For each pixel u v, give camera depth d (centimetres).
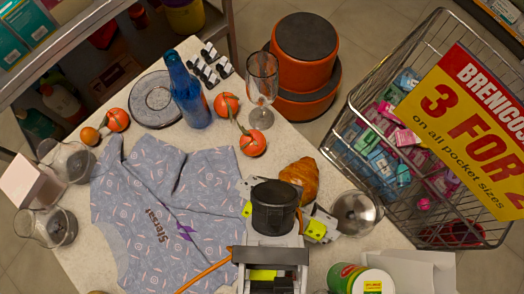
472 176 46.3
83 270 54.9
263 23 166.8
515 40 159.3
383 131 92.0
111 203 59.3
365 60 160.2
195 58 67.5
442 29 170.2
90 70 92.4
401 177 84.9
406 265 39.8
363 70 158.1
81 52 94.9
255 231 37.4
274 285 31.5
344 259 56.9
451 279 34.1
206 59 69.4
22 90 54.0
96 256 55.9
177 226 56.9
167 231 57.4
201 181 60.0
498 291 121.6
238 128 65.0
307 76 118.1
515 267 125.1
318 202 60.4
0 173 136.8
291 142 64.2
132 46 95.3
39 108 88.0
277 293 31.6
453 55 34.3
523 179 36.7
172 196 58.6
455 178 85.4
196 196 59.0
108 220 58.1
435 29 169.9
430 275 33.7
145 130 64.6
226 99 62.0
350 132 91.7
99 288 53.9
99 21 58.0
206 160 62.5
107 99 85.4
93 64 93.2
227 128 65.0
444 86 39.2
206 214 59.1
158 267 55.6
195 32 95.5
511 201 41.5
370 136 88.6
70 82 85.6
